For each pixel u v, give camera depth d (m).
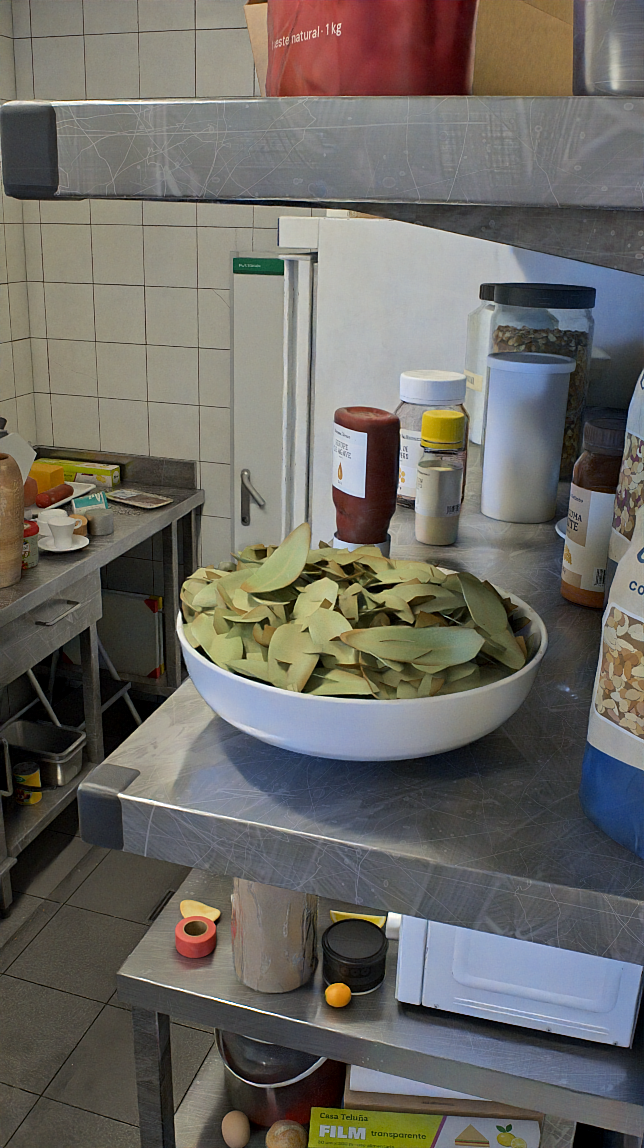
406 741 0.484
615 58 0.345
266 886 1.224
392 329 1.667
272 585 0.560
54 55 3.237
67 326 3.540
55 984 2.484
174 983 1.293
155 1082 1.372
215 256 3.292
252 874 0.492
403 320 1.657
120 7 3.121
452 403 0.970
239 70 3.074
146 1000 1.307
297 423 1.777
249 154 0.355
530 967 1.183
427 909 0.466
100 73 3.210
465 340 1.636
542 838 0.475
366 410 0.816
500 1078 1.169
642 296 1.532
